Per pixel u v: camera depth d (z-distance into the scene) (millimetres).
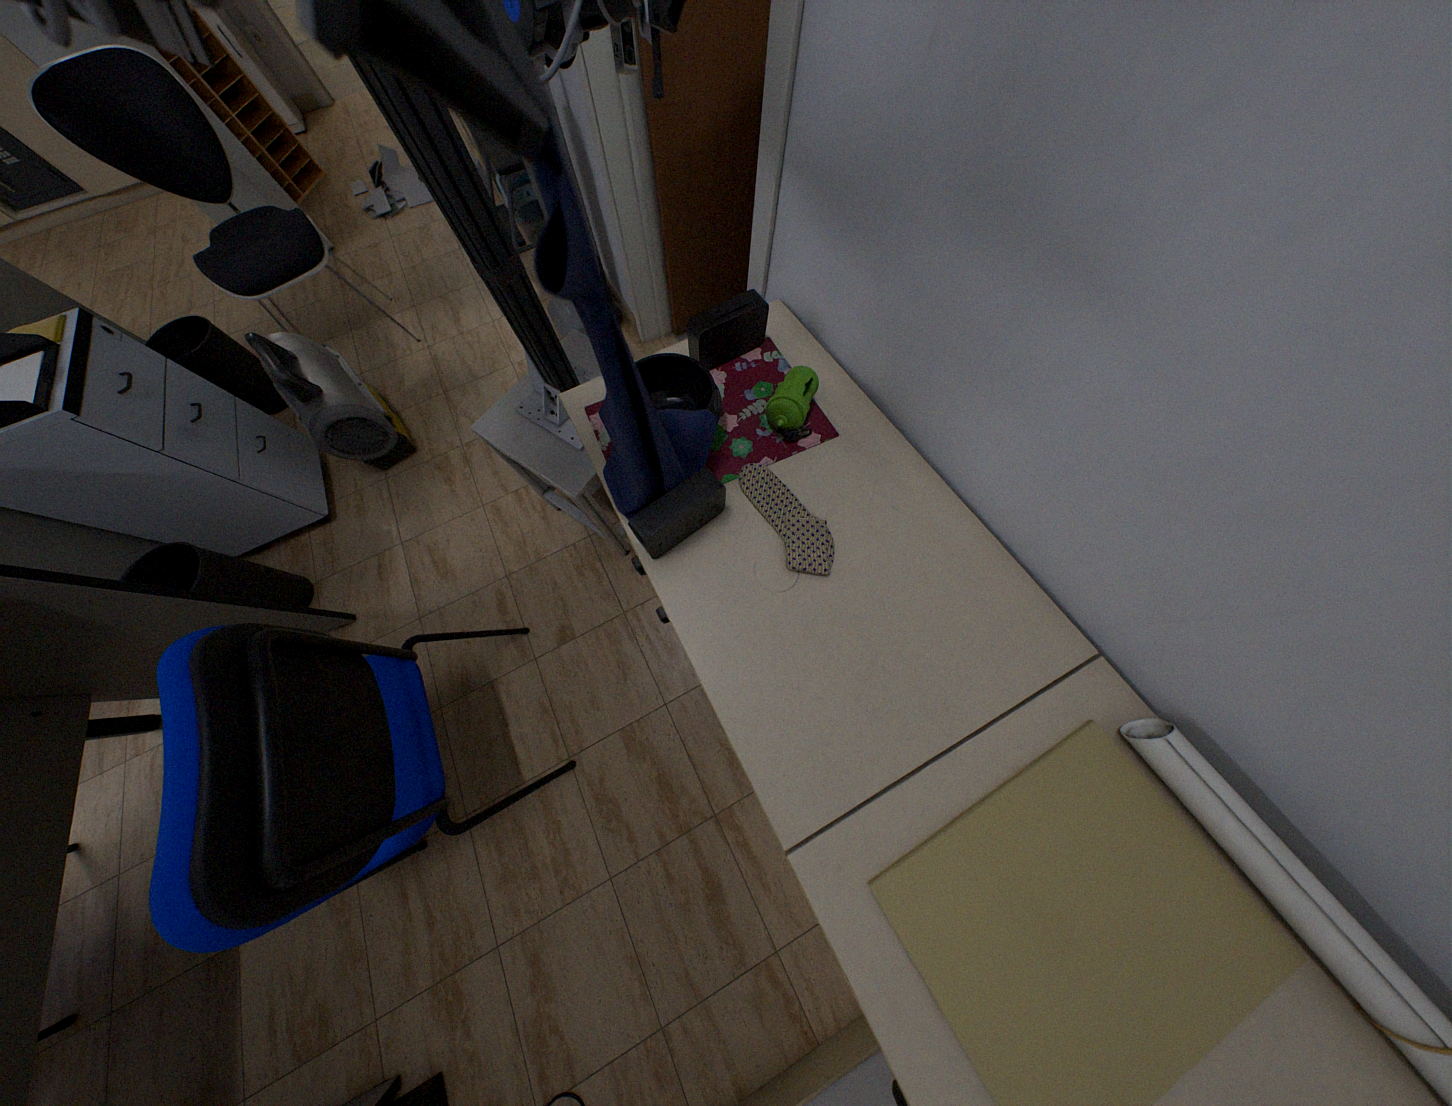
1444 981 271
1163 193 222
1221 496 259
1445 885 249
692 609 425
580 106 999
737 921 897
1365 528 213
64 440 814
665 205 1136
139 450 893
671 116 966
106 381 871
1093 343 282
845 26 334
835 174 411
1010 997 295
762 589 428
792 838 344
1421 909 265
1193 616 305
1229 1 179
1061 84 238
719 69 933
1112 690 371
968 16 261
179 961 933
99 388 851
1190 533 283
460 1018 865
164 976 925
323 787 461
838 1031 821
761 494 467
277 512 1205
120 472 912
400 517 1353
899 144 339
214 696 392
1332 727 262
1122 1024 286
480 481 1387
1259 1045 282
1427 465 188
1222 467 252
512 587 1232
